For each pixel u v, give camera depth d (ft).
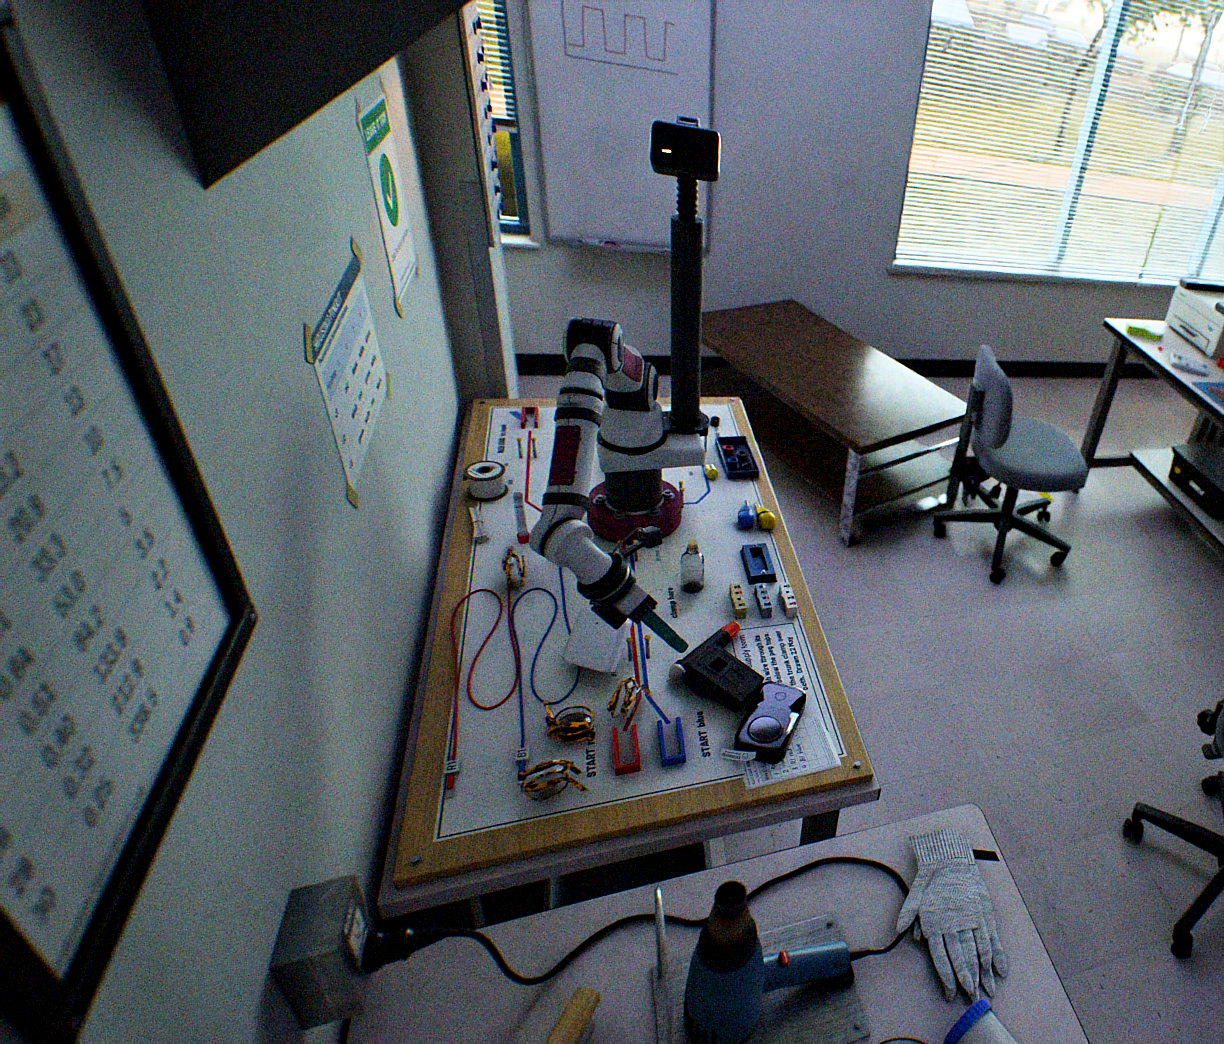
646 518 4.810
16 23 1.379
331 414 2.925
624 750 3.636
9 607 1.304
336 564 2.878
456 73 4.808
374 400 3.504
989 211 12.941
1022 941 3.371
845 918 3.295
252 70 2.002
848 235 12.216
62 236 1.499
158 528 1.736
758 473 5.672
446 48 4.725
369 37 2.050
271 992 2.175
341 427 3.028
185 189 1.995
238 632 2.008
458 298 5.502
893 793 6.939
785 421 10.837
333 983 2.297
